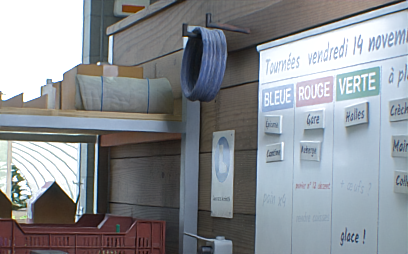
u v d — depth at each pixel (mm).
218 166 2910
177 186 3255
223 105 2898
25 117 2913
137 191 3666
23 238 2973
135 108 3145
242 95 2768
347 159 2102
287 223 2365
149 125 3016
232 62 2840
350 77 2098
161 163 3414
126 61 3845
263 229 2492
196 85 2752
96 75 3342
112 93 3124
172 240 3292
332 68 2173
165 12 3417
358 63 2067
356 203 2062
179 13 3281
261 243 2502
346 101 2111
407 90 1891
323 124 2198
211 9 3009
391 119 1931
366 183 2026
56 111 2980
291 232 2344
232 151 2814
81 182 5687
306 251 2269
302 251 2288
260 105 2527
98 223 3678
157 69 3479
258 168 2529
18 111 2949
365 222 2026
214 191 2936
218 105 2934
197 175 3059
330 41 2184
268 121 2465
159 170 3432
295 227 2325
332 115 2168
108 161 4041
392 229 1930
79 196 5718
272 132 2441
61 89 3657
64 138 4011
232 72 2839
